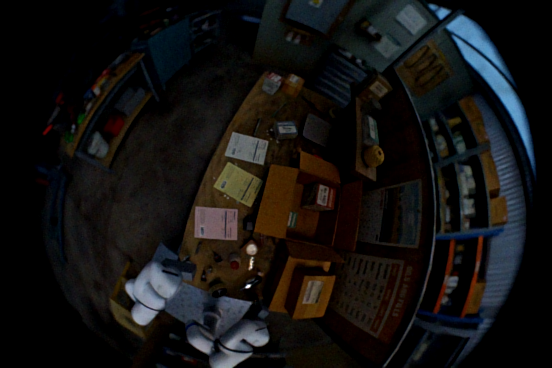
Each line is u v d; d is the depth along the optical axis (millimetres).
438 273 937
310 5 846
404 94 479
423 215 318
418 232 316
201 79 1658
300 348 1212
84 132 354
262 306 431
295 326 1311
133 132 1188
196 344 241
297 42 1540
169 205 1243
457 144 1010
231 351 230
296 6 896
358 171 552
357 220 523
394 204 453
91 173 799
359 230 588
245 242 647
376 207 540
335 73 1603
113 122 896
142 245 1018
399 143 496
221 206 650
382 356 154
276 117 854
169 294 245
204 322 481
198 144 1480
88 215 682
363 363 179
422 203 335
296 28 1320
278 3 946
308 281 450
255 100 838
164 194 1245
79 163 651
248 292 588
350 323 366
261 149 775
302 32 1369
